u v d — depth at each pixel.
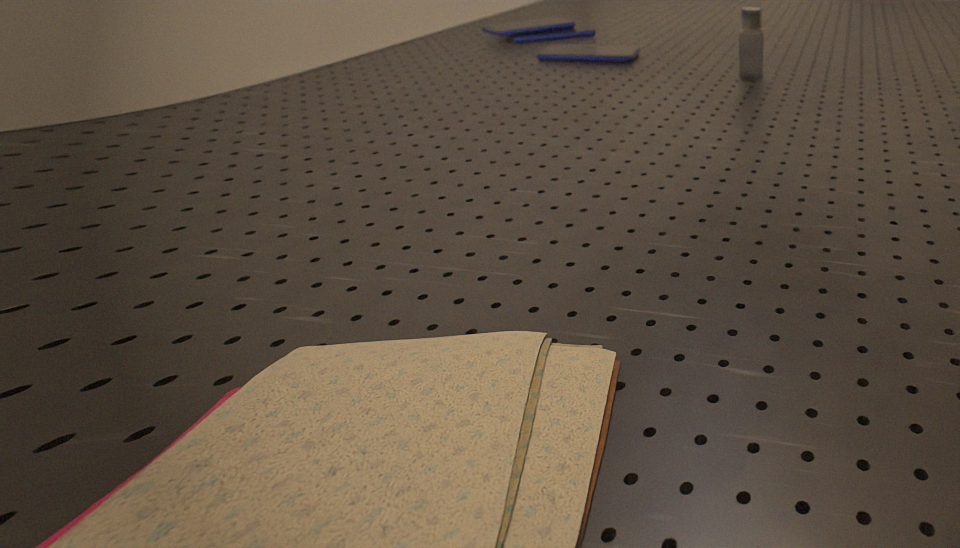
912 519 0.250
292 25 0.858
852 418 0.298
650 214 0.488
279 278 0.407
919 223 0.477
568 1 1.512
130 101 0.705
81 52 0.677
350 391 0.282
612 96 0.785
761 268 0.417
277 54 0.840
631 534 0.244
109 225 0.478
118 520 0.233
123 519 0.234
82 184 0.542
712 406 0.304
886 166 0.580
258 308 0.379
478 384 0.285
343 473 0.243
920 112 0.730
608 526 0.247
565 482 0.252
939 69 0.918
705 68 0.922
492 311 0.374
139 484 0.243
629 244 0.445
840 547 0.239
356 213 0.489
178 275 0.414
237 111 0.717
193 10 0.748
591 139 0.642
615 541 0.241
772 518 0.250
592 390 0.301
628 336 0.352
